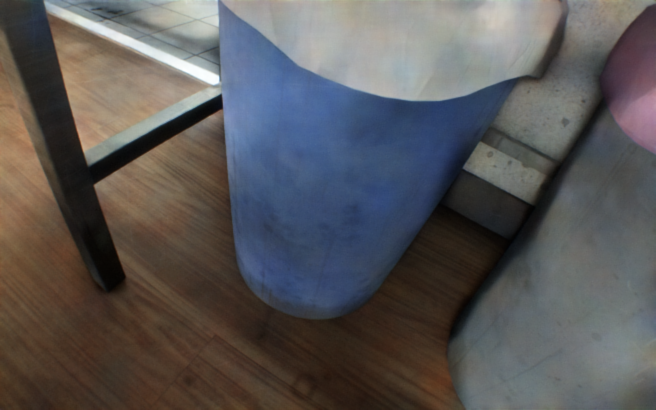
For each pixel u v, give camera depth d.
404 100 0.214
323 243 0.326
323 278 0.371
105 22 0.988
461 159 0.286
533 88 0.482
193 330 0.413
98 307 0.404
